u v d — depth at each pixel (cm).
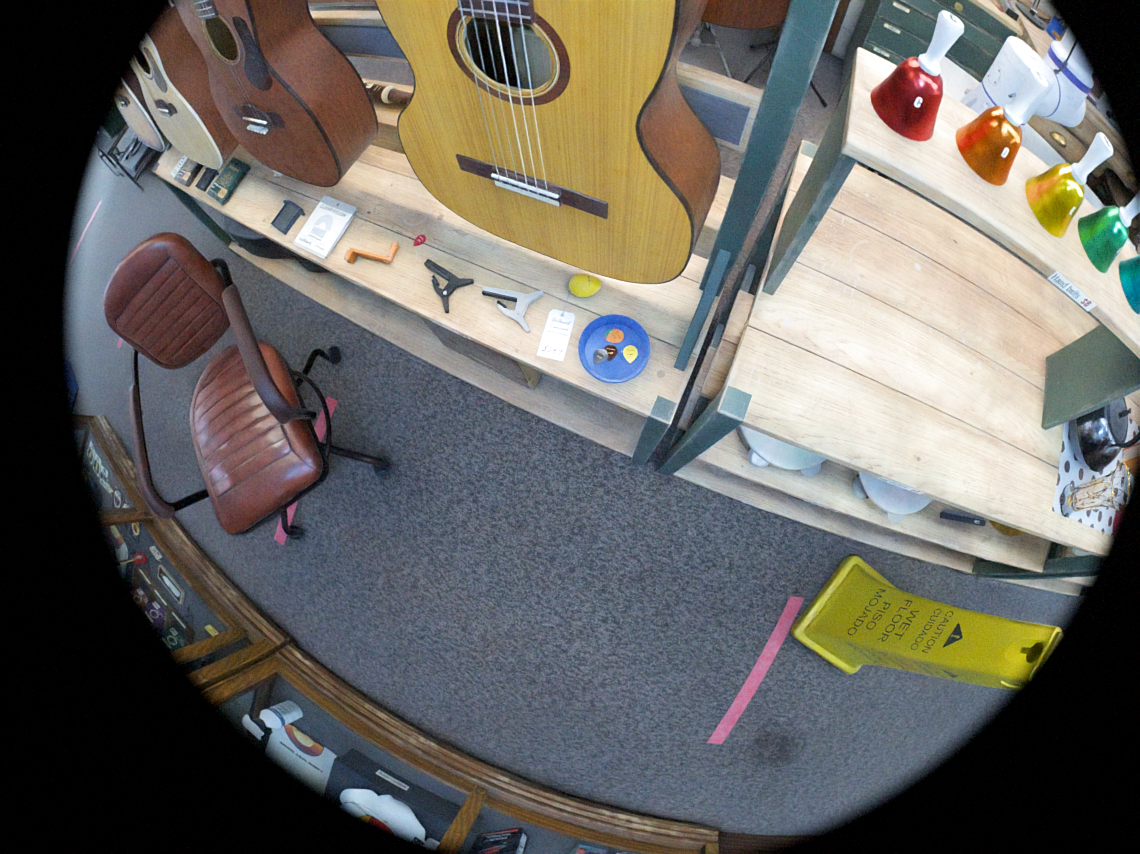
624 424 135.8
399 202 95.5
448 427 145.1
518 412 147.0
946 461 59.0
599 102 37.2
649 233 51.3
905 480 58.4
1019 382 62.9
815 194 48.4
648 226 50.3
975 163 36.2
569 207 53.2
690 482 139.6
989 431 60.2
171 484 131.8
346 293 150.0
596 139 41.5
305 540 129.9
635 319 86.3
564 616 125.4
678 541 133.5
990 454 58.9
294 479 95.2
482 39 46.5
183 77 55.8
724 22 45.0
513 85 51.9
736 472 95.3
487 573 129.6
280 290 161.9
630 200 47.6
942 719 101.1
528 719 112.1
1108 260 31.8
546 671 118.7
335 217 92.6
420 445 142.9
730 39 209.6
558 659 120.3
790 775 100.5
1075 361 54.3
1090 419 51.4
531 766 105.0
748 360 64.8
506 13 30.8
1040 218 34.9
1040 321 66.9
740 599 126.6
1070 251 34.2
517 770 104.1
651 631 123.7
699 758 106.1
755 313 67.2
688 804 98.2
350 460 140.4
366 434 143.6
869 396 62.8
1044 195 33.6
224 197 97.0
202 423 96.4
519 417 146.4
